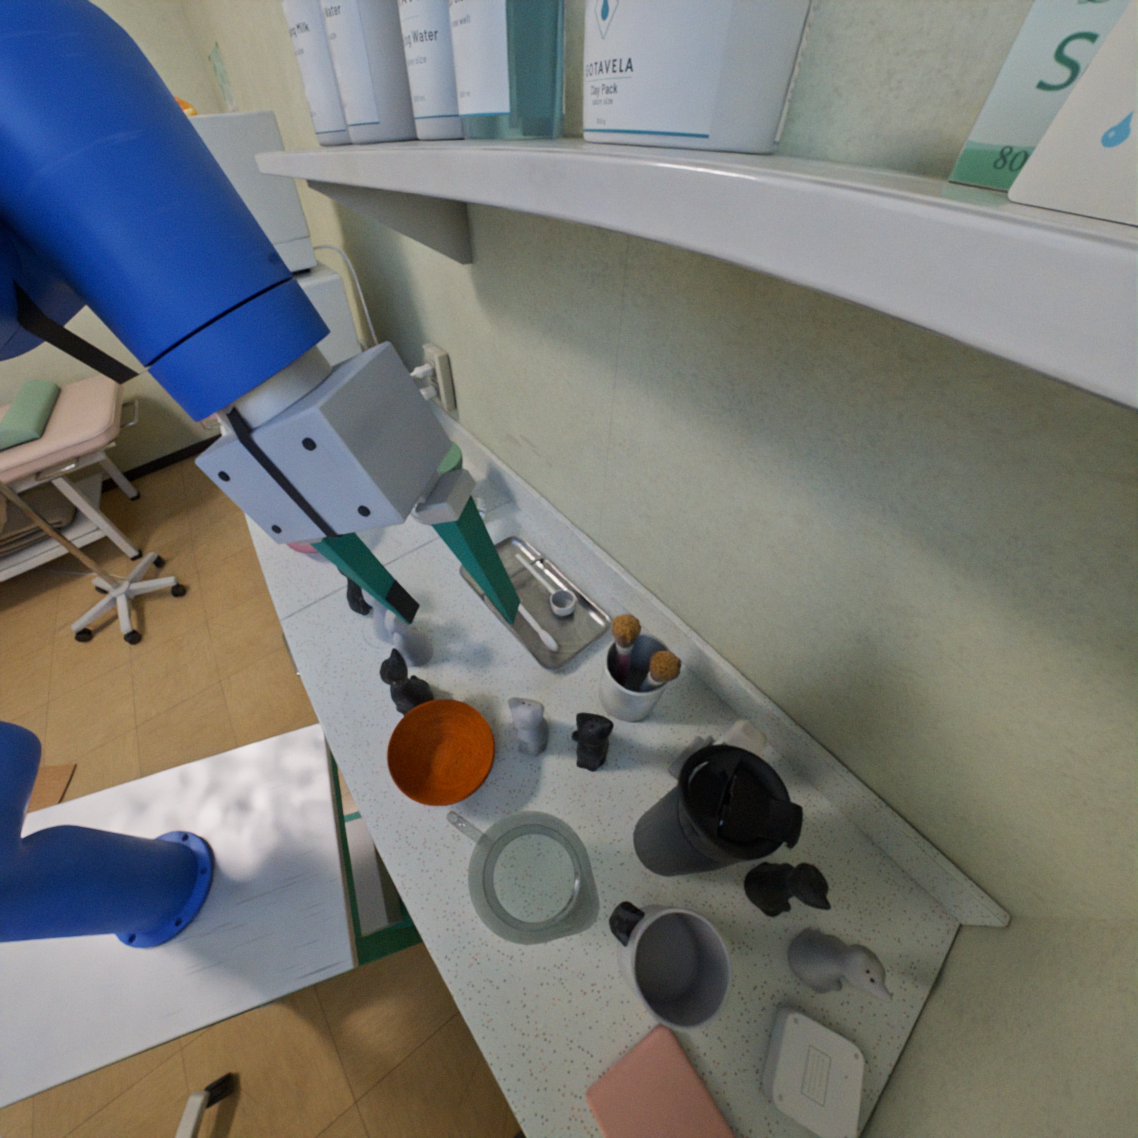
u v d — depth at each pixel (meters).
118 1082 0.690
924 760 0.342
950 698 0.300
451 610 0.637
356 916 0.458
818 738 0.446
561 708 0.539
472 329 0.648
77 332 1.609
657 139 0.142
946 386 0.222
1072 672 0.225
